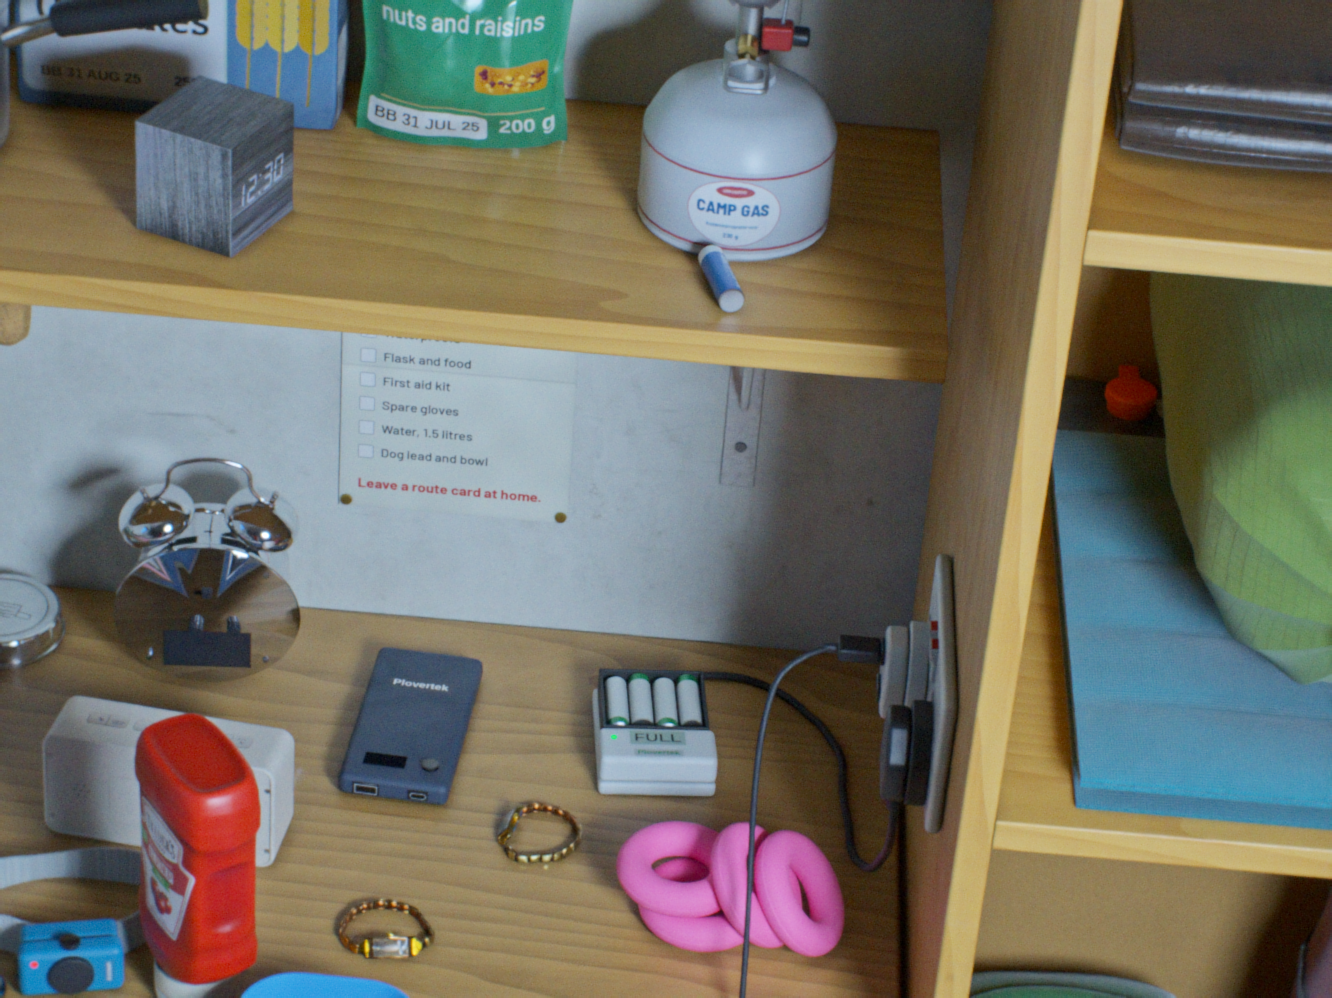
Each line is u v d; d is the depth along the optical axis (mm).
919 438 2140
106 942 1890
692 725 2110
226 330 2121
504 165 1946
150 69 1949
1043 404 1598
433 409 2143
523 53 1923
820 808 2088
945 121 2020
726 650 2219
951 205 2050
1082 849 1739
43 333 2128
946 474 2005
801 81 1881
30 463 2180
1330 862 1736
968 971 1786
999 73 1873
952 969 1786
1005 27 1860
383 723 2101
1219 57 1579
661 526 2184
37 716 2108
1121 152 1616
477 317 1807
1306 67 1574
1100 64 1503
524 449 2156
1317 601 1699
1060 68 1551
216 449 2168
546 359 2119
